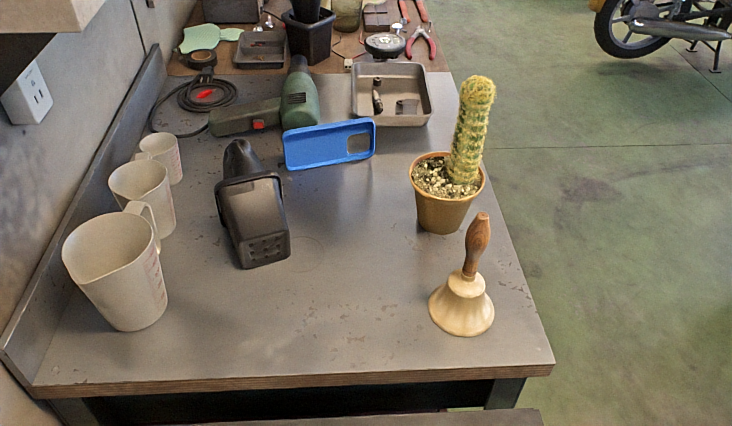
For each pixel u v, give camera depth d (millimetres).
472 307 617
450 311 627
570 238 1939
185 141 908
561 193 2125
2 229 552
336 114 978
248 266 695
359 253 723
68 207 690
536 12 3463
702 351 1597
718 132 2467
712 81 2823
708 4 3613
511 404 687
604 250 1898
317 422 593
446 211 708
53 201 654
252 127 903
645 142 2397
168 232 737
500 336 629
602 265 1845
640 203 2089
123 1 891
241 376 585
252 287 677
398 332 631
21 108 560
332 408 758
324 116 973
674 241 1937
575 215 2031
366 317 646
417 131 942
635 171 2239
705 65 2956
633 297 1743
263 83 1057
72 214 670
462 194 698
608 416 1441
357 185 829
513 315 652
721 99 2687
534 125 2483
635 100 2666
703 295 1755
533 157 2299
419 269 704
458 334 626
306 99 887
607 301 1729
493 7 3513
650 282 1792
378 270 701
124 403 715
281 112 889
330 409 759
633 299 1737
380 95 1029
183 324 633
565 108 2599
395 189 824
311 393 726
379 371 593
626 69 2906
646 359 1573
